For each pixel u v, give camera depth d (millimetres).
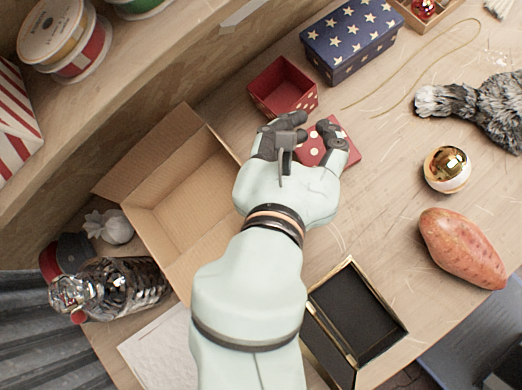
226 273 245
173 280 483
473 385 952
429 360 1010
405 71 576
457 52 560
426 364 1009
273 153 426
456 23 566
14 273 695
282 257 257
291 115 436
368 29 516
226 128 629
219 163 616
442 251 443
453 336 1005
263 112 601
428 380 1215
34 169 271
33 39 240
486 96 472
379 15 516
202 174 619
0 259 599
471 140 531
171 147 510
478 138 529
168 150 511
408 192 542
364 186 560
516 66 531
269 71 552
